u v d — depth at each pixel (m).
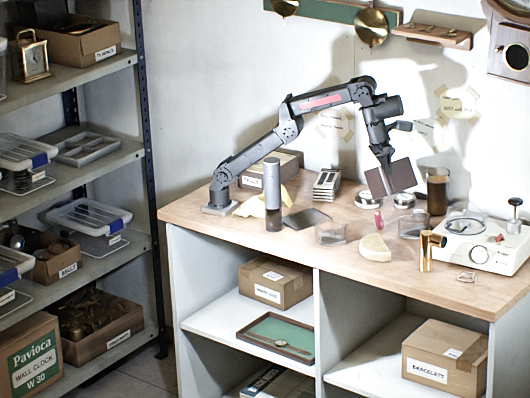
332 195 3.830
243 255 4.191
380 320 3.888
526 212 3.625
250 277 4.084
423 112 3.725
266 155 3.670
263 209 3.752
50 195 4.035
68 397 4.484
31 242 4.439
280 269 4.085
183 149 4.405
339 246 3.545
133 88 4.453
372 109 3.531
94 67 4.096
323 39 3.859
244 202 3.781
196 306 4.042
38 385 4.248
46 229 4.625
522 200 3.379
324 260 3.468
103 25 4.162
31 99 3.874
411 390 3.583
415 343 3.589
